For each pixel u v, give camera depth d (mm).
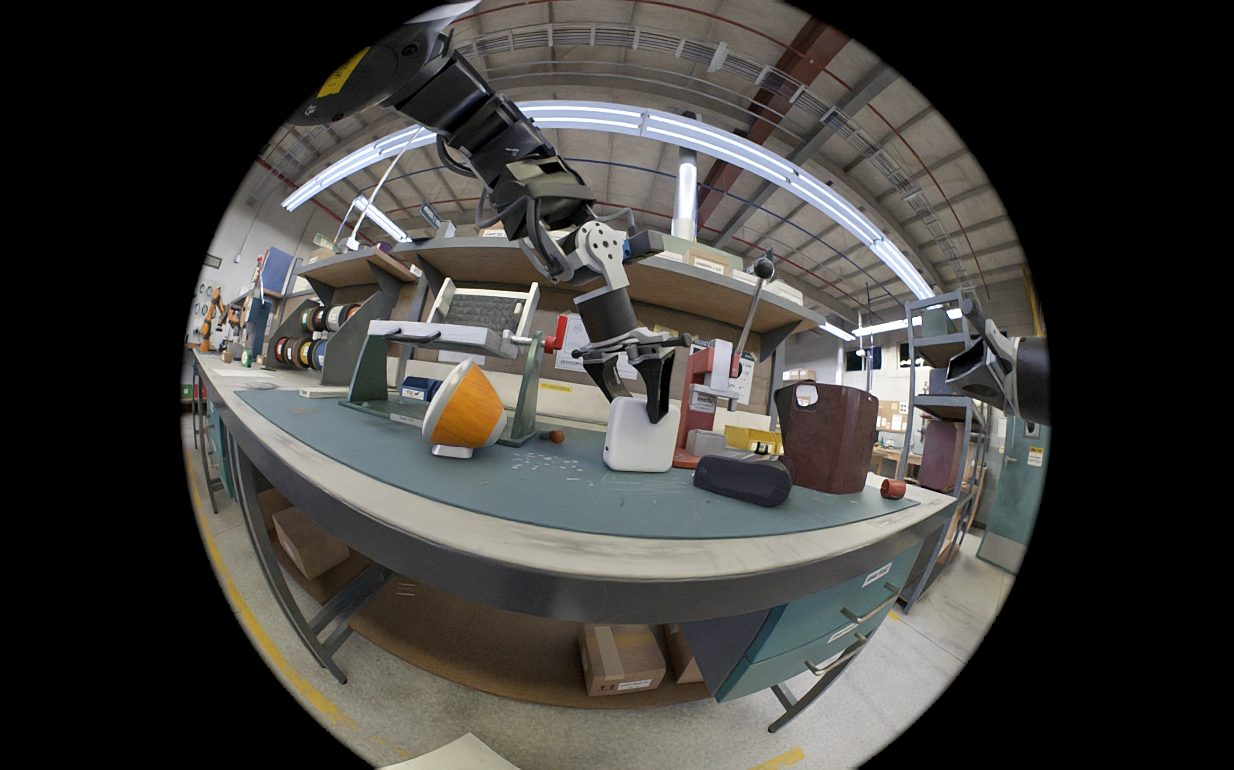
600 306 246
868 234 1403
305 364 484
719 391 417
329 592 353
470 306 516
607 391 328
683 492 256
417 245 539
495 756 92
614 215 254
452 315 508
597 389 864
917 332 2587
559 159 199
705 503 229
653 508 205
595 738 331
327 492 94
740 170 1724
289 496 86
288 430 124
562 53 743
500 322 515
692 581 116
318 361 467
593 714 432
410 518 114
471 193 2830
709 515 200
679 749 278
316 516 91
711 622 280
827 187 1166
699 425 470
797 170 1178
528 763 185
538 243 194
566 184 193
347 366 537
